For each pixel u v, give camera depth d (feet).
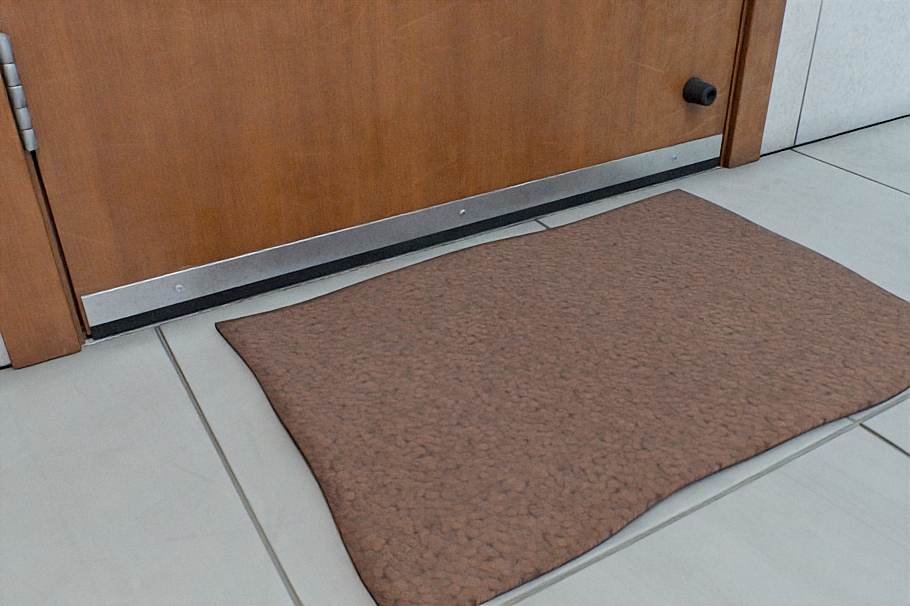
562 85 3.033
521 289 2.746
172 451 2.097
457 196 3.012
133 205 2.420
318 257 2.813
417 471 1.984
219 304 2.722
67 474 2.028
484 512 1.864
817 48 3.670
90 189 2.336
